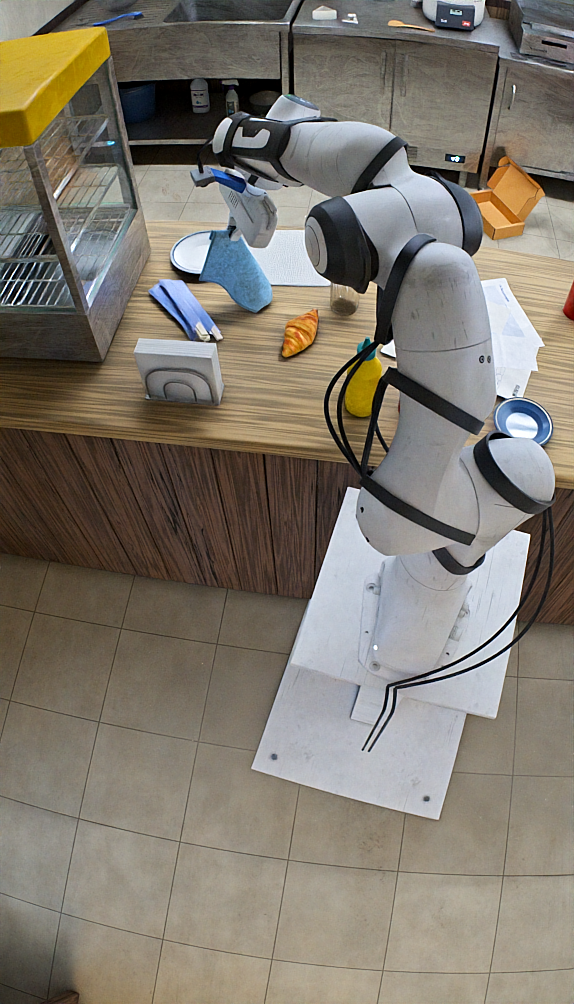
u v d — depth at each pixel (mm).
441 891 1550
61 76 904
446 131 2771
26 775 1733
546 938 1446
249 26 2460
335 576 1112
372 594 1083
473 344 679
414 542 756
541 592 1686
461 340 674
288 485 1400
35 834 1641
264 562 1754
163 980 1425
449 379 691
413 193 709
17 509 1717
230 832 1659
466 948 1454
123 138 1218
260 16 2833
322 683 1868
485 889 1543
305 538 1599
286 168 850
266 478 1409
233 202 1207
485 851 1602
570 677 1854
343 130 738
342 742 1777
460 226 721
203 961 1459
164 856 1621
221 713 1840
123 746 1788
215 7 2805
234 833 1658
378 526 753
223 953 1473
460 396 697
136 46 2588
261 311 1401
